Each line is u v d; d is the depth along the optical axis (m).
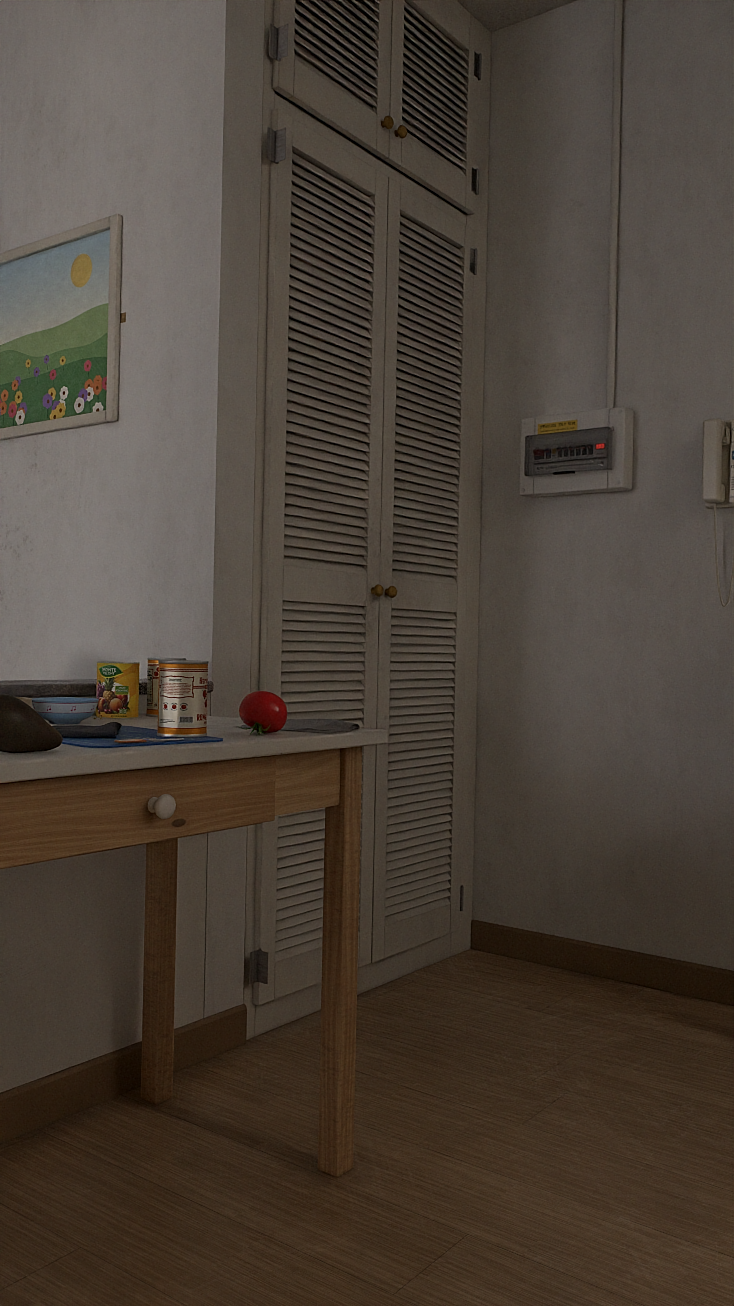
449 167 2.947
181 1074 2.190
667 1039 2.448
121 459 2.460
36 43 2.670
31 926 1.928
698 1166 1.845
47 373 2.617
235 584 2.332
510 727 3.092
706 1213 1.691
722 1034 2.488
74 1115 1.991
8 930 1.890
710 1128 1.994
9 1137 1.885
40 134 2.656
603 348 2.933
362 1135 1.935
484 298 3.147
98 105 2.524
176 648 2.344
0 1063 1.882
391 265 2.737
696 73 2.787
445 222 2.935
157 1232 1.603
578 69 2.988
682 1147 1.915
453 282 2.990
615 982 2.861
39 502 2.641
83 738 1.499
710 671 2.746
